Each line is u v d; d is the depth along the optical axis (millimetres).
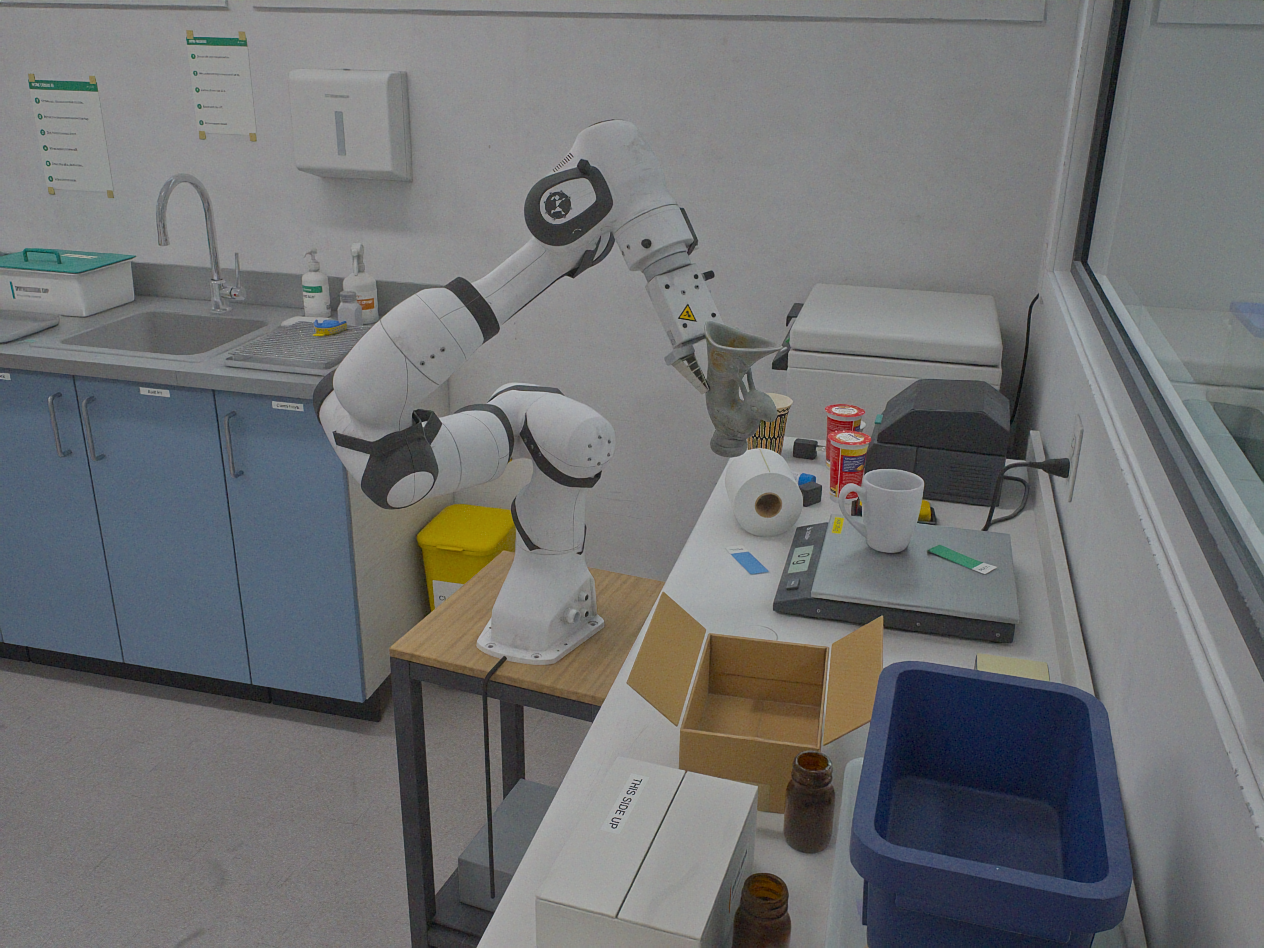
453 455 1600
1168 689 935
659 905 906
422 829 1913
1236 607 918
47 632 2877
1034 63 2378
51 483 2697
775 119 2548
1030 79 2390
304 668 2707
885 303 2423
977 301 2455
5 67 2985
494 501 3088
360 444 1437
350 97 2660
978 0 2351
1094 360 1635
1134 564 1122
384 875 2306
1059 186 2189
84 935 2143
